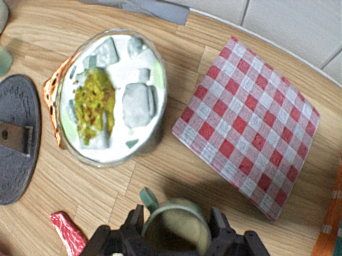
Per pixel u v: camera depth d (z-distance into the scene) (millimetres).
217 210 178
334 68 213
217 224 155
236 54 239
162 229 219
